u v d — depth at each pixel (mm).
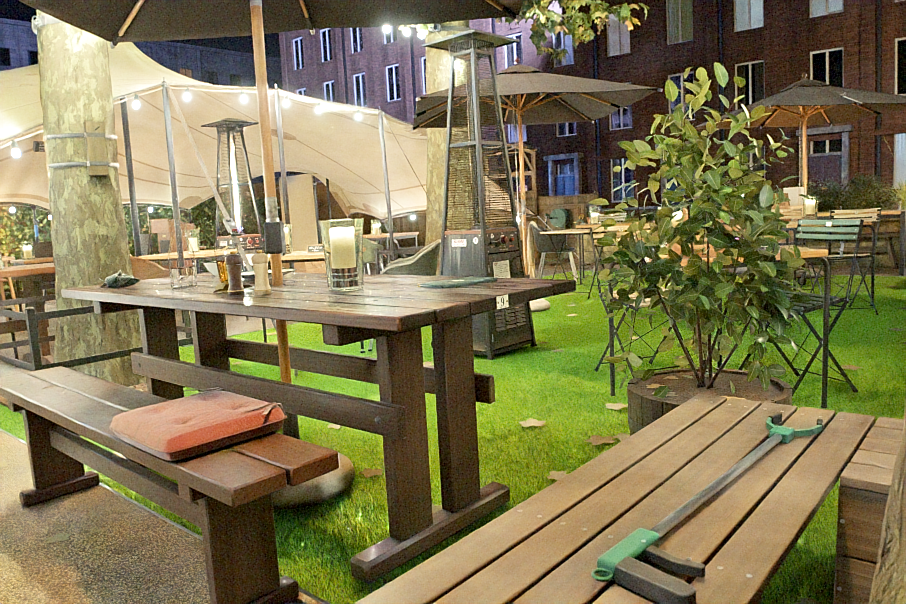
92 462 2261
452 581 1004
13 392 2372
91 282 4136
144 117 9647
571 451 2802
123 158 10410
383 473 2692
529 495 2391
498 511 2283
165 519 2325
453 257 4779
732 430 1589
